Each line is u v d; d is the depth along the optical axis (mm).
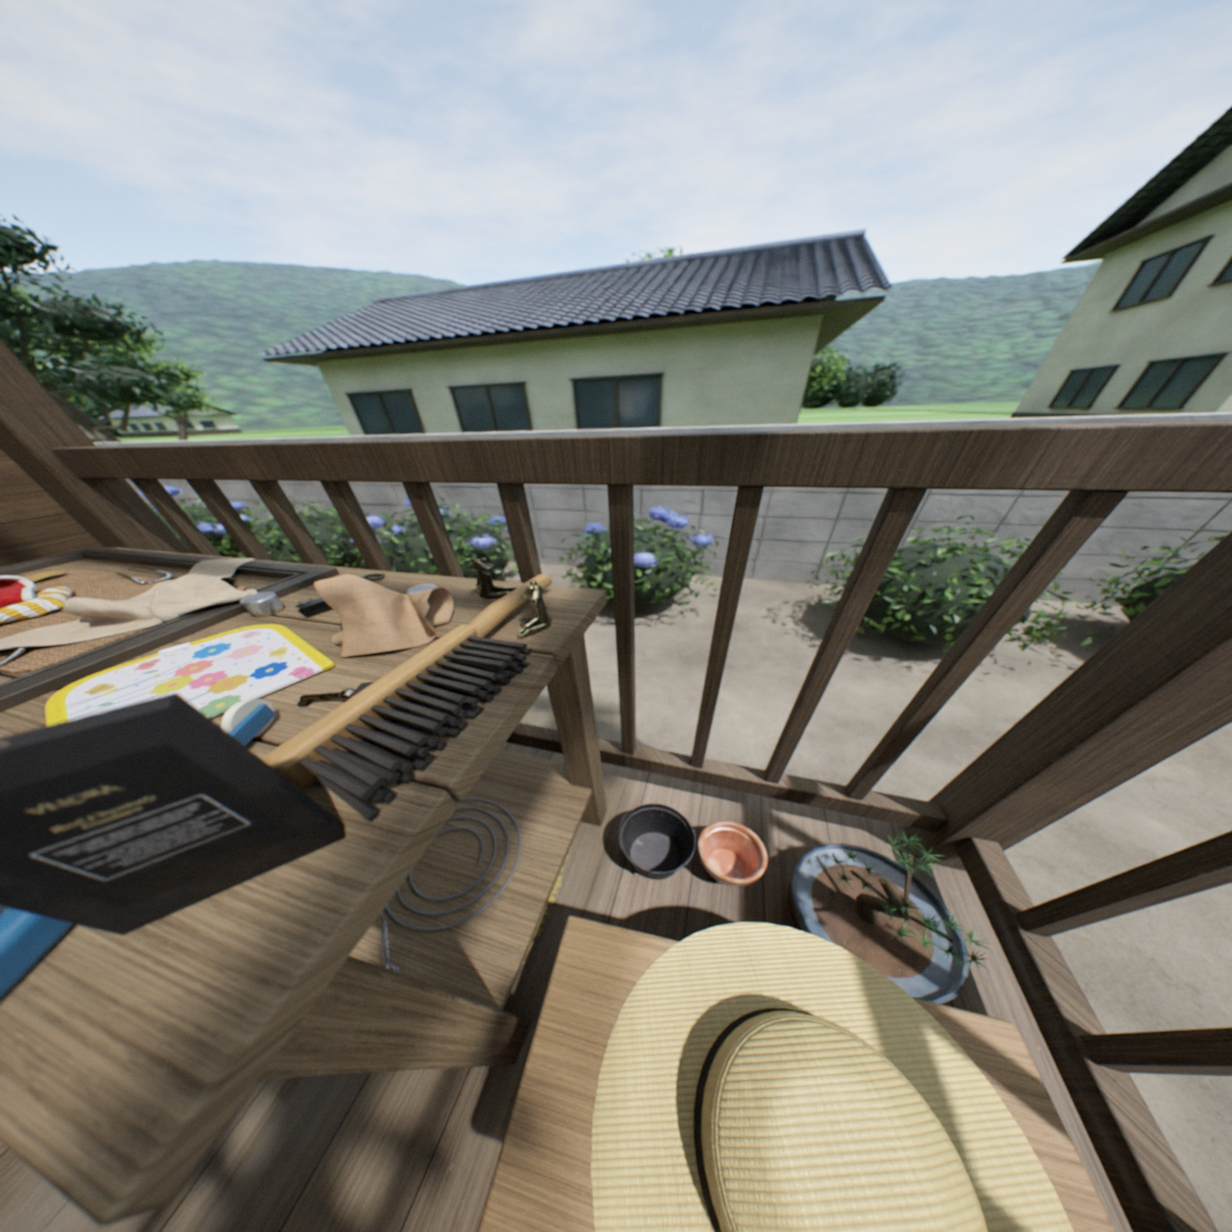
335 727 223
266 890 172
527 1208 305
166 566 580
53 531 763
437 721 235
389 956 478
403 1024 254
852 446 333
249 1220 411
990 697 1611
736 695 1678
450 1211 412
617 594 519
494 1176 319
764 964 427
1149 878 382
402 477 481
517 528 491
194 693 292
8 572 564
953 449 315
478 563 409
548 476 427
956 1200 254
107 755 119
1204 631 349
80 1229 410
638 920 640
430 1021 285
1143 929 900
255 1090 491
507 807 654
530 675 307
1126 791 1212
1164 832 1095
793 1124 278
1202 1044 327
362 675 315
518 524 487
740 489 386
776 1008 382
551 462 415
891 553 388
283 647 347
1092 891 432
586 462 405
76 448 614
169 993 142
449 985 451
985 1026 385
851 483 351
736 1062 318
